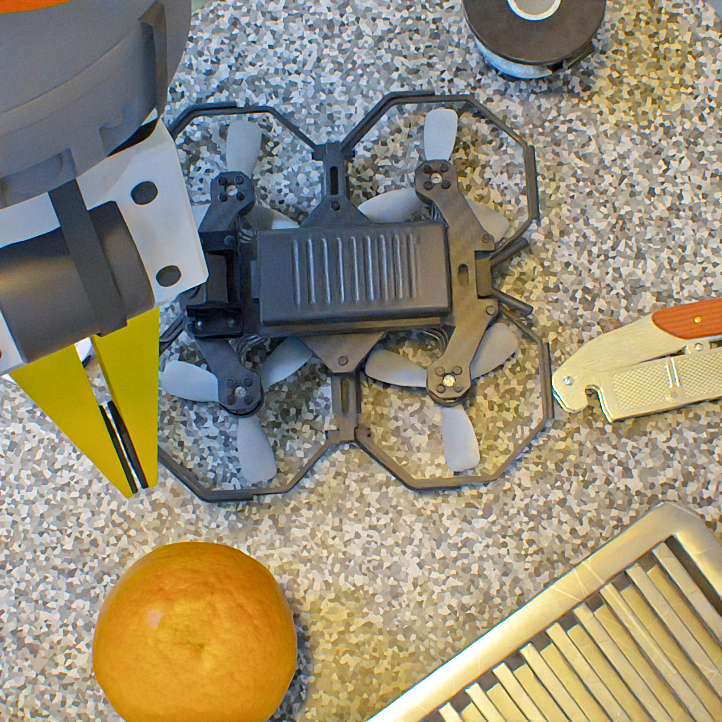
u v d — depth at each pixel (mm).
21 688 656
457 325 648
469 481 651
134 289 393
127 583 591
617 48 695
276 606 594
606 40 696
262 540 664
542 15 646
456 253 653
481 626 656
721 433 667
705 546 636
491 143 689
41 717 654
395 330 677
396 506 665
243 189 659
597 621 631
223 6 702
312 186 688
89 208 388
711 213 682
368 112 693
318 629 657
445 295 630
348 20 700
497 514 663
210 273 632
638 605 652
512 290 679
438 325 642
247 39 700
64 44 307
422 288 631
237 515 666
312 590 660
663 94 692
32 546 665
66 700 654
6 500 669
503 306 662
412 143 690
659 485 664
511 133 674
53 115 320
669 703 645
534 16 646
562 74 694
